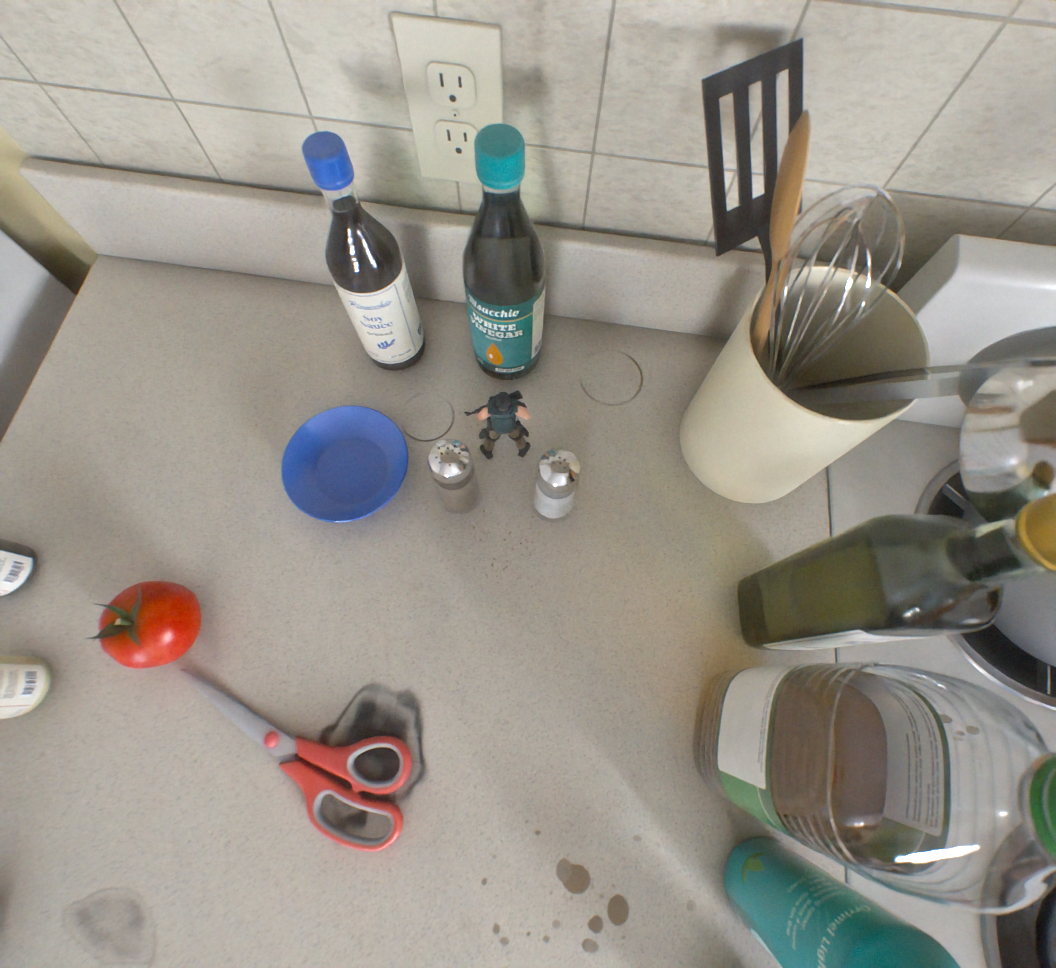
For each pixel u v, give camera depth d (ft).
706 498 1.610
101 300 1.794
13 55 1.300
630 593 1.511
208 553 1.521
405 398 1.698
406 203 1.549
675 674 1.442
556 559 1.538
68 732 1.362
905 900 1.284
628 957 1.235
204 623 1.458
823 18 1.006
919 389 1.108
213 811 1.312
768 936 1.049
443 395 1.705
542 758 1.367
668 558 1.547
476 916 1.254
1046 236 1.359
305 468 1.575
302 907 1.252
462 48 1.131
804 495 1.620
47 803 1.310
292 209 1.533
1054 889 1.273
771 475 1.398
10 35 1.256
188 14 1.158
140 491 1.577
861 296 1.277
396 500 1.586
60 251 1.983
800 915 0.966
